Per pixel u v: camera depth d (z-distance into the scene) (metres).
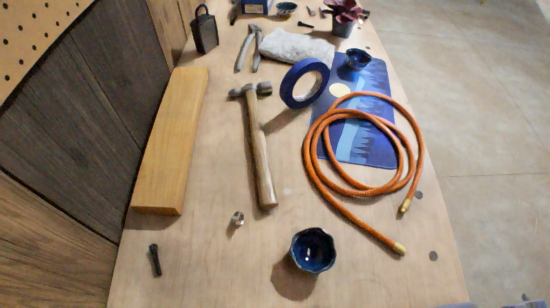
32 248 0.246
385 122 0.553
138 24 0.494
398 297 0.365
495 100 1.827
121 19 0.429
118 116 0.452
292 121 0.578
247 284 0.393
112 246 0.415
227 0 0.958
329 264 0.373
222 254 0.422
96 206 0.377
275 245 0.428
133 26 0.475
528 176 1.409
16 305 0.212
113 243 0.431
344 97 0.598
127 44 0.461
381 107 0.592
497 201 1.330
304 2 0.921
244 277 0.399
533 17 2.834
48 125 0.278
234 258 0.418
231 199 0.479
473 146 1.571
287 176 0.502
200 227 0.450
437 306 0.349
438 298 0.356
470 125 1.678
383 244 0.417
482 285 1.076
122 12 0.429
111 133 0.425
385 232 0.429
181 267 0.409
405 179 0.473
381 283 0.380
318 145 0.536
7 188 0.219
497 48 2.292
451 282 0.367
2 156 0.213
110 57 0.409
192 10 0.824
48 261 0.268
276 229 0.444
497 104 1.800
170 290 0.387
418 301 0.357
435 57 2.154
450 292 0.359
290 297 0.378
